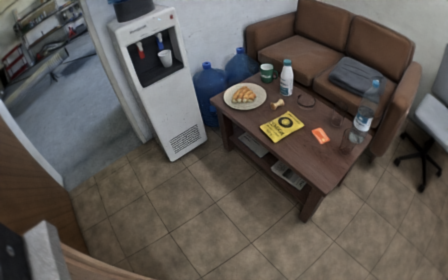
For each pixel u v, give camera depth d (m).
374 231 0.935
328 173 0.819
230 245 1.062
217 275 0.946
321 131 0.975
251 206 1.212
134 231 1.159
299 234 1.045
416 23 0.974
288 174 1.159
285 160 0.898
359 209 1.060
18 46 3.744
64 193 1.288
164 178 1.418
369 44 1.194
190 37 1.415
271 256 0.986
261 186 1.295
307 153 0.904
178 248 1.074
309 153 0.902
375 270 0.766
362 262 0.830
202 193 1.312
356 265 0.830
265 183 1.305
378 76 1.117
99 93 2.330
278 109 1.114
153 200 1.307
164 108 1.205
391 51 1.068
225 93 1.226
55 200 1.064
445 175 0.981
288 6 1.776
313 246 0.978
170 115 1.258
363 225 0.984
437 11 0.730
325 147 0.910
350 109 1.141
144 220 1.211
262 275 0.917
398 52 1.024
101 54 1.093
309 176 0.826
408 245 0.783
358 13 1.415
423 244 0.734
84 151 1.687
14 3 3.094
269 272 0.923
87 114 2.072
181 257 1.034
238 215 1.184
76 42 4.586
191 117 1.369
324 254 0.930
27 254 0.226
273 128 0.991
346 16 1.267
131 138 1.721
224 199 1.267
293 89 1.214
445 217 0.768
